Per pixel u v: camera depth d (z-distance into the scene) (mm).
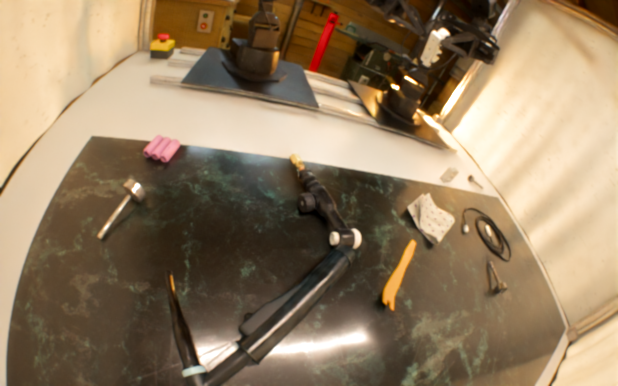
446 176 633
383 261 358
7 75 115
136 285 204
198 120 443
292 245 323
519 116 730
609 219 341
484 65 882
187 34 1215
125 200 248
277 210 357
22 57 134
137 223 253
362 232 387
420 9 2329
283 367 206
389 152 637
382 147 642
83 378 105
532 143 674
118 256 215
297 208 374
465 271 408
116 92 414
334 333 253
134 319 179
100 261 199
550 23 476
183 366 170
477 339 296
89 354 127
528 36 606
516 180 754
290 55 2667
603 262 335
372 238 385
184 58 650
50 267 155
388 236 402
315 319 259
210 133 428
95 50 374
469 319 324
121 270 206
